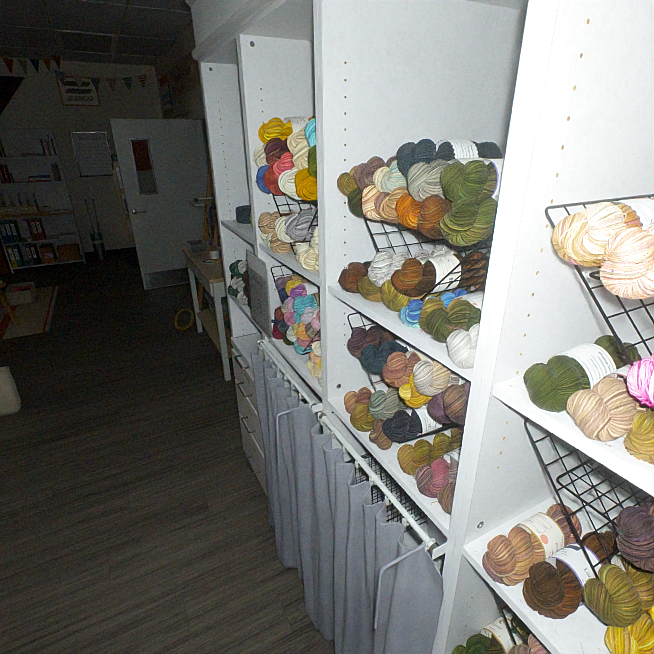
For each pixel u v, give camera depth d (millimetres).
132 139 4781
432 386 787
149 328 4342
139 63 6232
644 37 510
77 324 4458
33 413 3001
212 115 1768
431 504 857
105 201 6813
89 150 6461
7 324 4466
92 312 4767
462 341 657
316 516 1394
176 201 5248
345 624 1246
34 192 6267
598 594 580
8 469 2489
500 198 543
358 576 1140
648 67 533
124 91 6406
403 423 917
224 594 1790
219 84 1738
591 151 540
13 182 6055
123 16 3868
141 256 5273
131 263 6595
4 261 6152
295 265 1232
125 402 3115
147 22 4086
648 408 506
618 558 653
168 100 5828
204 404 3080
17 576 1874
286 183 1127
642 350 719
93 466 2505
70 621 1696
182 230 5407
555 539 716
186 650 1595
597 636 629
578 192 558
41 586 1831
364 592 1180
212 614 1715
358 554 1100
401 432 911
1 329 4348
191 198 5324
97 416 2960
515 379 638
